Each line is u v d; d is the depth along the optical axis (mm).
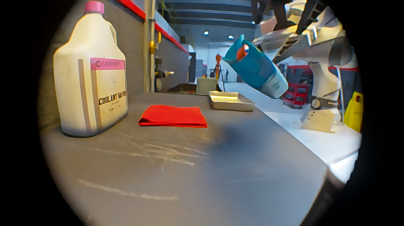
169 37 1281
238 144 294
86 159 207
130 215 131
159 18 4886
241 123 418
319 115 566
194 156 244
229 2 9426
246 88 9993
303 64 6265
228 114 498
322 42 310
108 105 313
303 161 240
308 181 190
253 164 231
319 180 190
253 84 181
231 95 788
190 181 187
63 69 229
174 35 7284
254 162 236
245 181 192
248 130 370
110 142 266
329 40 297
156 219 131
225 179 195
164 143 280
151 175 192
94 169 189
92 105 269
